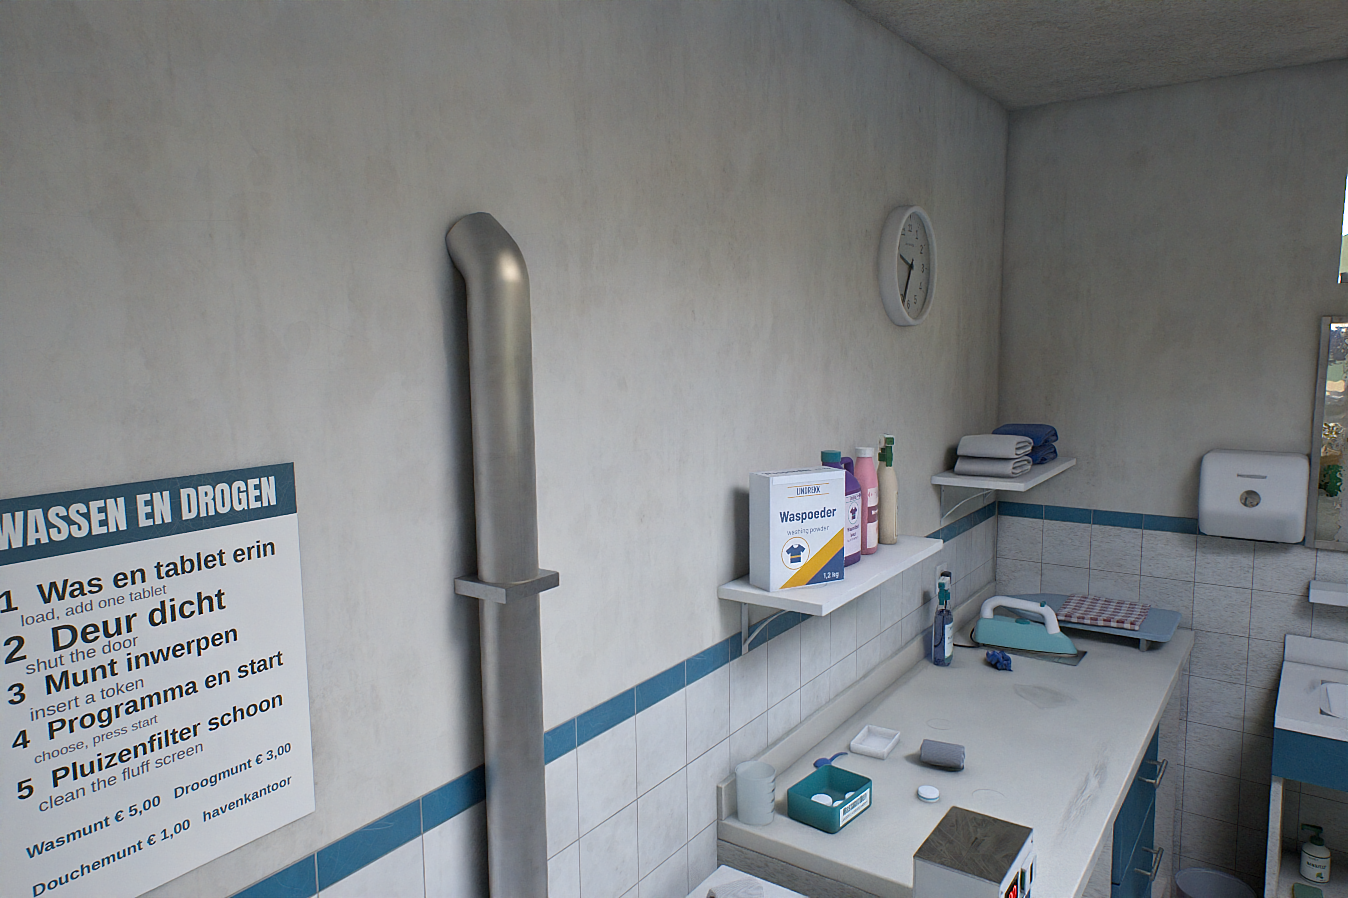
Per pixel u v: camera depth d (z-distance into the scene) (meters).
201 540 0.932
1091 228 2.958
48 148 0.808
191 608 0.928
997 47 2.384
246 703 0.983
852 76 2.089
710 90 1.630
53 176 0.812
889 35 2.240
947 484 2.652
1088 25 2.228
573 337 1.376
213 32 0.917
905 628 2.581
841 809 1.748
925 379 2.593
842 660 2.244
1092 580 3.071
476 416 1.172
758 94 1.763
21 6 0.787
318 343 1.031
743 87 1.718
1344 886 2.659
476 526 1.204
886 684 2.449
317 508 1.043
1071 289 3.011
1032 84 2.746
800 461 2.002
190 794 0.940
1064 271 3.017
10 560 0.799
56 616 0.831
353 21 1.043
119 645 0.875
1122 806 2.011
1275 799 2.432
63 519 0.830
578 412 1.396
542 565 1.352
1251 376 2.757
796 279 1.935
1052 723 2.226
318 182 1.019
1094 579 3.067
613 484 1.476
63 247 0.822
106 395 0.857
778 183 1.847
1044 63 2.534
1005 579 3.234
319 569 1.050
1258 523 2.661
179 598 0.918
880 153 2.242
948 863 1.293
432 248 1.152
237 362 0.956
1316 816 2.789
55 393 0.823
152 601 0.897
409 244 1.123
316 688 1.057
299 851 1.053
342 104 1.037
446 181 1.163
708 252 1.657
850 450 2.211
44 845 0.836
